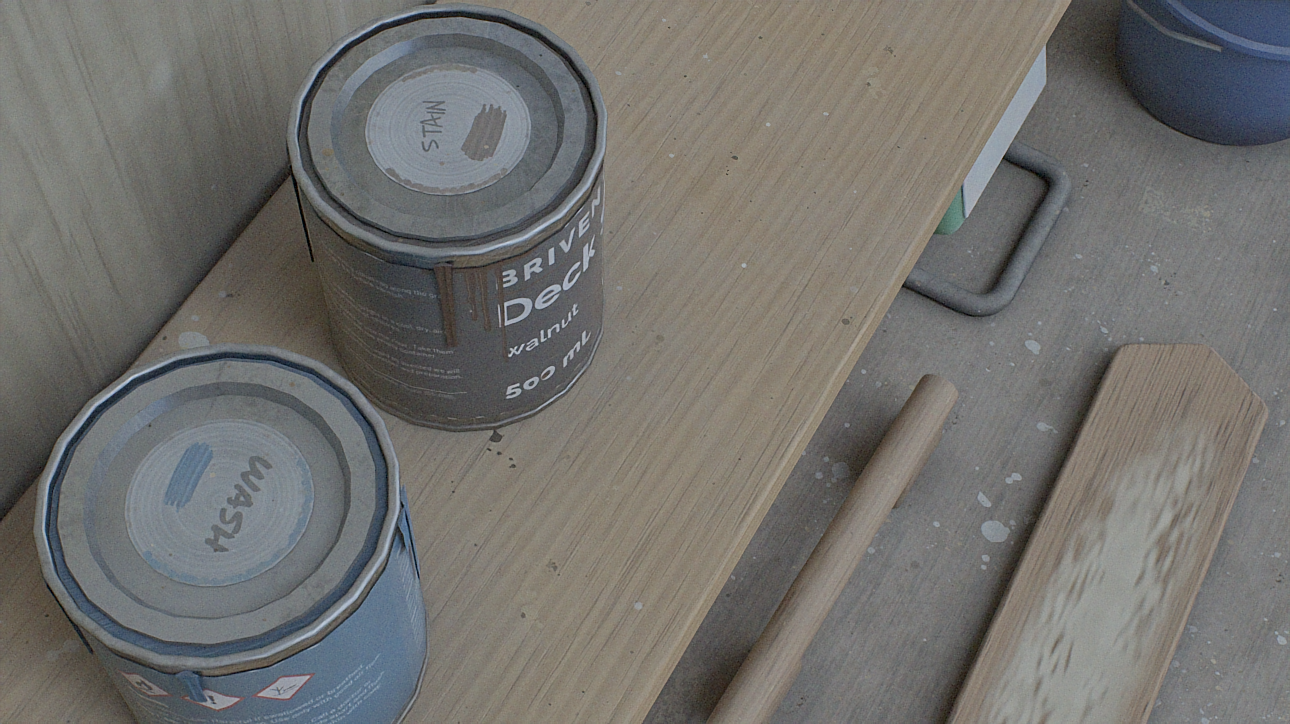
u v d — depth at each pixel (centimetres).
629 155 61.9
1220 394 123.0
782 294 59.2
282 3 56.7
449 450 56.0
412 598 48.3
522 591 53.7
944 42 64.8
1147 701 111.8
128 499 44.3
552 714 51.8
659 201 60.9
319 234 50.3
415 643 50.1
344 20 60.9
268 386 45.7
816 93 63.4
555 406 56.9
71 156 50.2
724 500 55.4
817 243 60.2
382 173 49.5
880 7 65.5
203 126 55.8
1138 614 114.8
